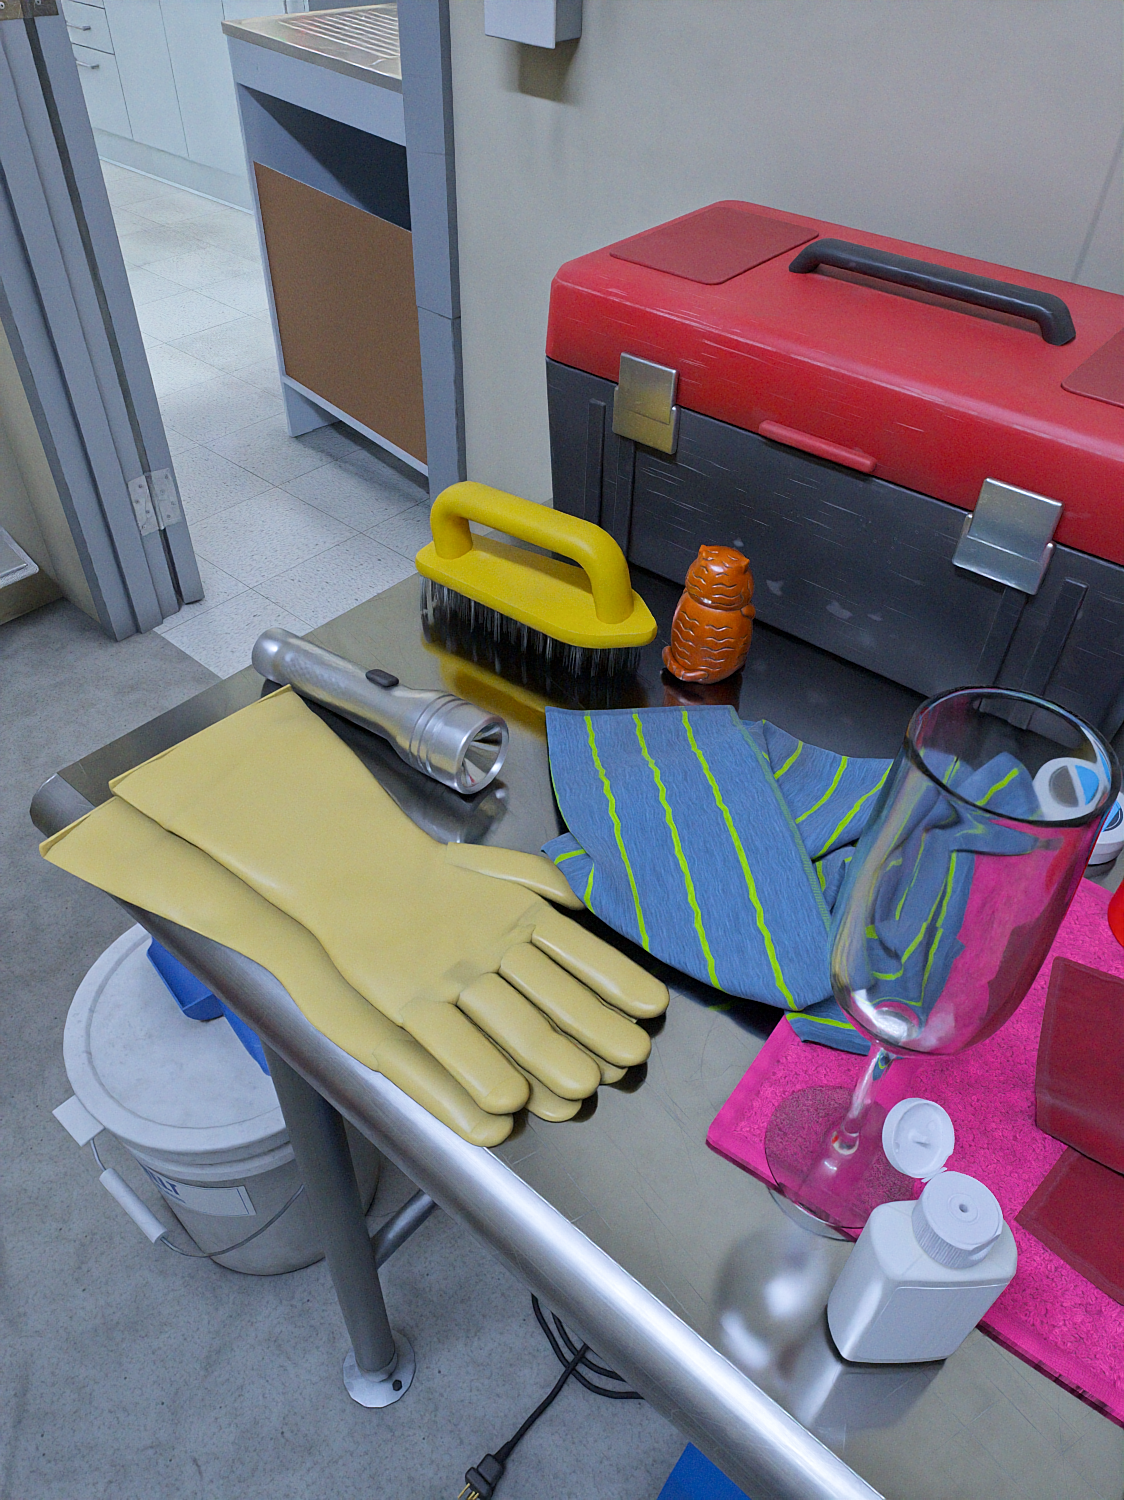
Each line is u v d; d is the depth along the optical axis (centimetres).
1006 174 66.6
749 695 62.9
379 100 188.9
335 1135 79.8
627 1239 39.6
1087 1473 34.5
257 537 240.5
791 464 59.9
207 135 390.1
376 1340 107.2
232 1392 115.6
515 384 104.1
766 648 66.3
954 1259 30.9
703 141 78.6
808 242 67.9
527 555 66.7
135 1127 97.3
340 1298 100.0
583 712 61.1
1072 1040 45.7
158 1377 116.5
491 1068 42.9
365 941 47.5
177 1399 115.0
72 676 203.2
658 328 61.0
